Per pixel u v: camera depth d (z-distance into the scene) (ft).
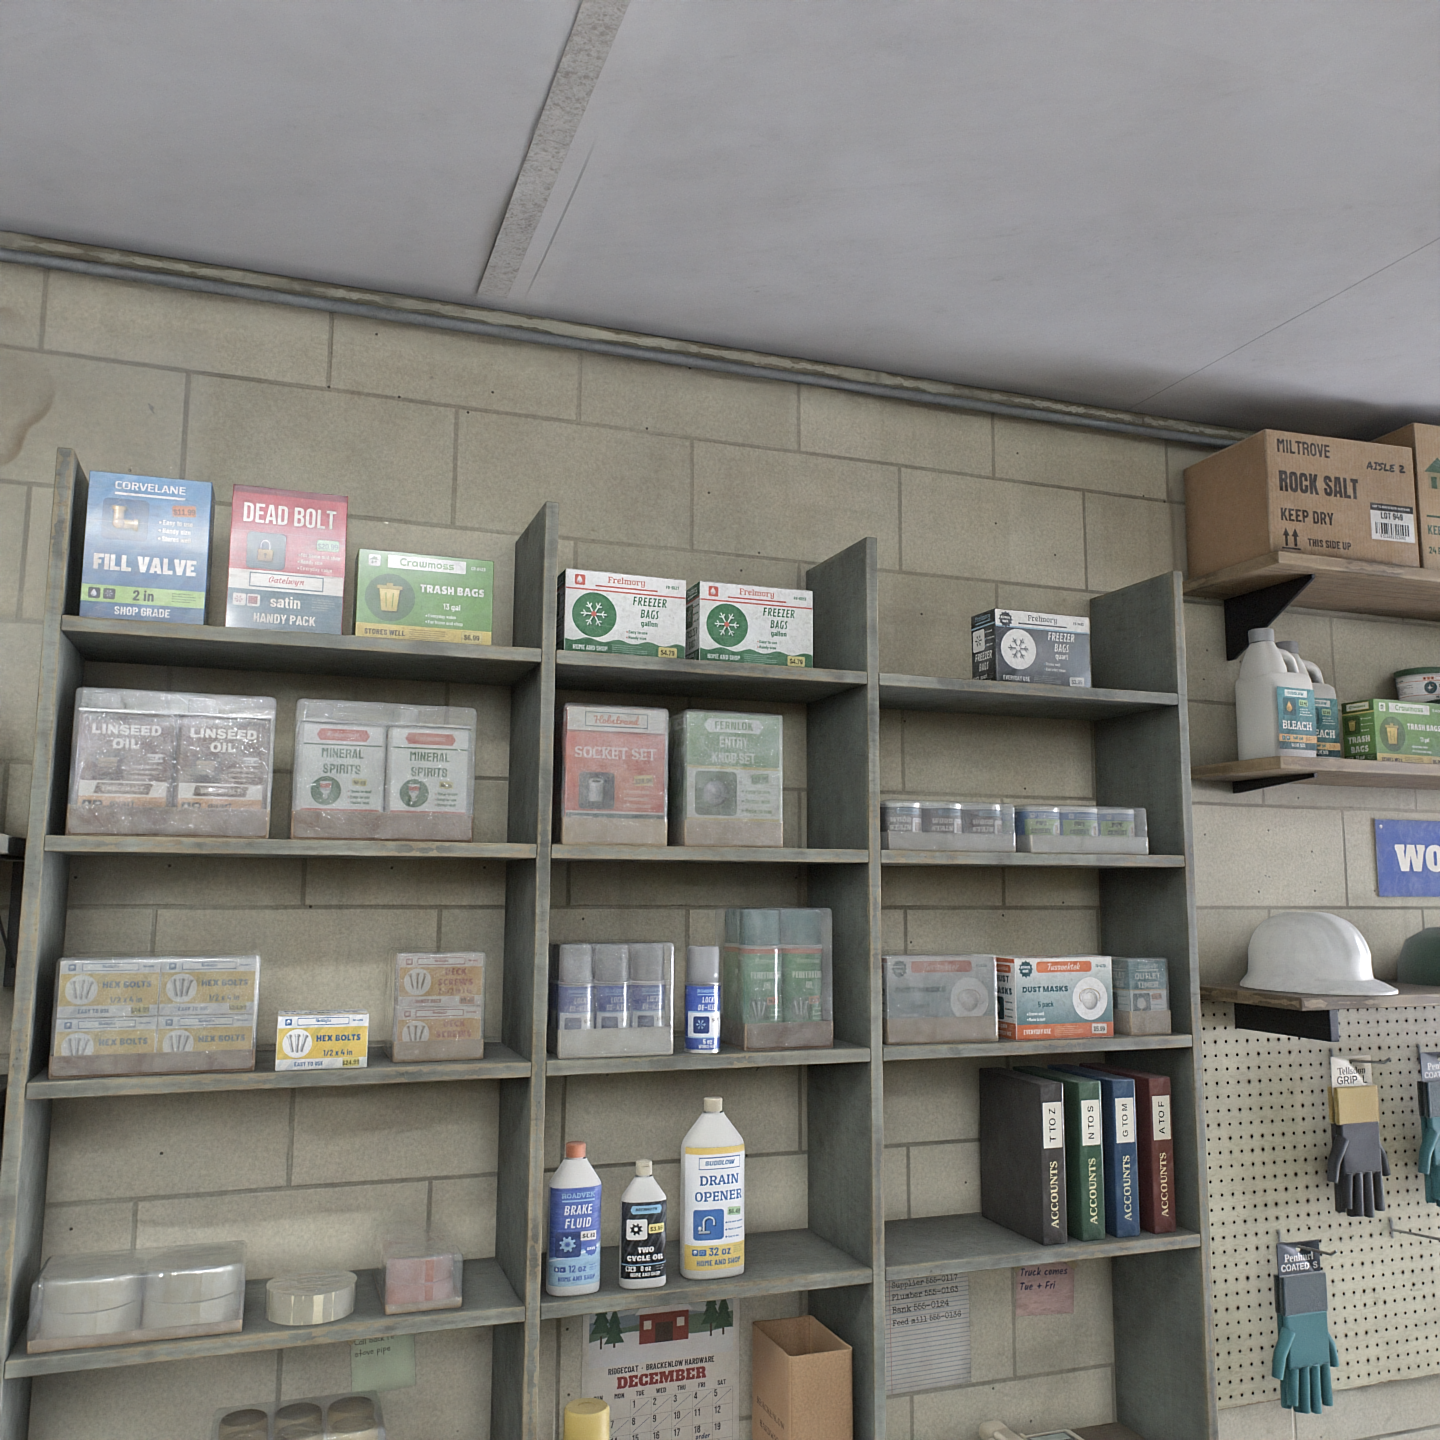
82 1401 5.597
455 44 4.672
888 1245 6.503
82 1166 5.707
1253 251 6.149
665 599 6.274
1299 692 7.602
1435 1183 8.001
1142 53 4.697
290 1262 5.951
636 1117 6.596
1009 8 4.462
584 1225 5.718
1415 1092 8.297
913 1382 6.937
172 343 6.273
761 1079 6.854
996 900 7.487
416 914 6.340
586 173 5.513
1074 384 7.786
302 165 5.466
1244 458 7.768
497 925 6.471
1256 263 6.267
